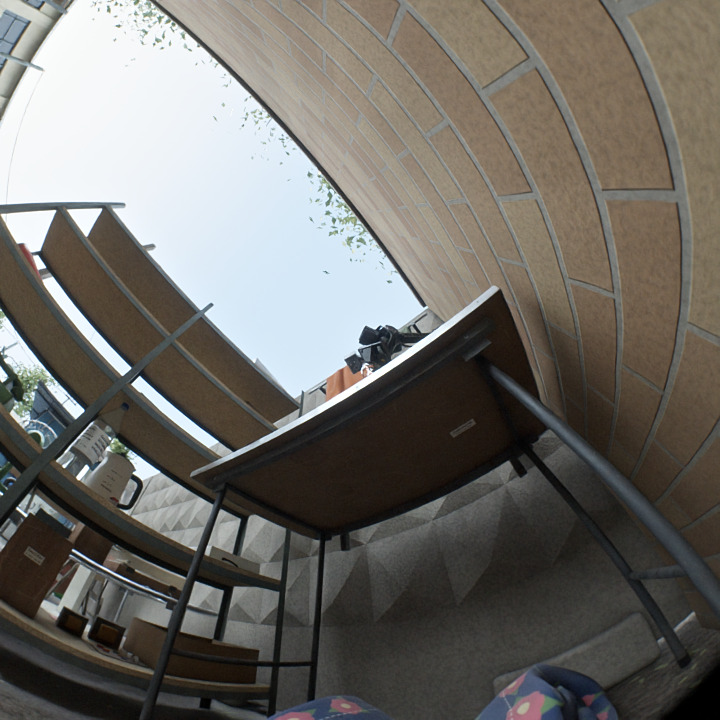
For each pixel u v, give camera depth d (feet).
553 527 1.167
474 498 1.965
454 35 0.471
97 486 1.553
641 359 0.502
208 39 3.033
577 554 0.839
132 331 3.283
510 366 1.471
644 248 0.363
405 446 1.726
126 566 1.814
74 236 2.780
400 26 0.590
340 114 1.755
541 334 1.249
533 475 1.703
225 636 1.631
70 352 2.150
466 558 1.463
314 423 1.631
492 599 1.003
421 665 0.734
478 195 1.036
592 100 0.289
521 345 1.413
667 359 0.374
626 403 0.647
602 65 0.209
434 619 1.112
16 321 2.052
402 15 0.538
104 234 3.794
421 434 1.679
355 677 0.811
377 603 1.519
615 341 0.626
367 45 0.813
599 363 0.782
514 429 1.616
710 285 0.182
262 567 2.621
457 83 0.630
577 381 1.051
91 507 1.183
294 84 2.001
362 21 0.693
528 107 0.471
